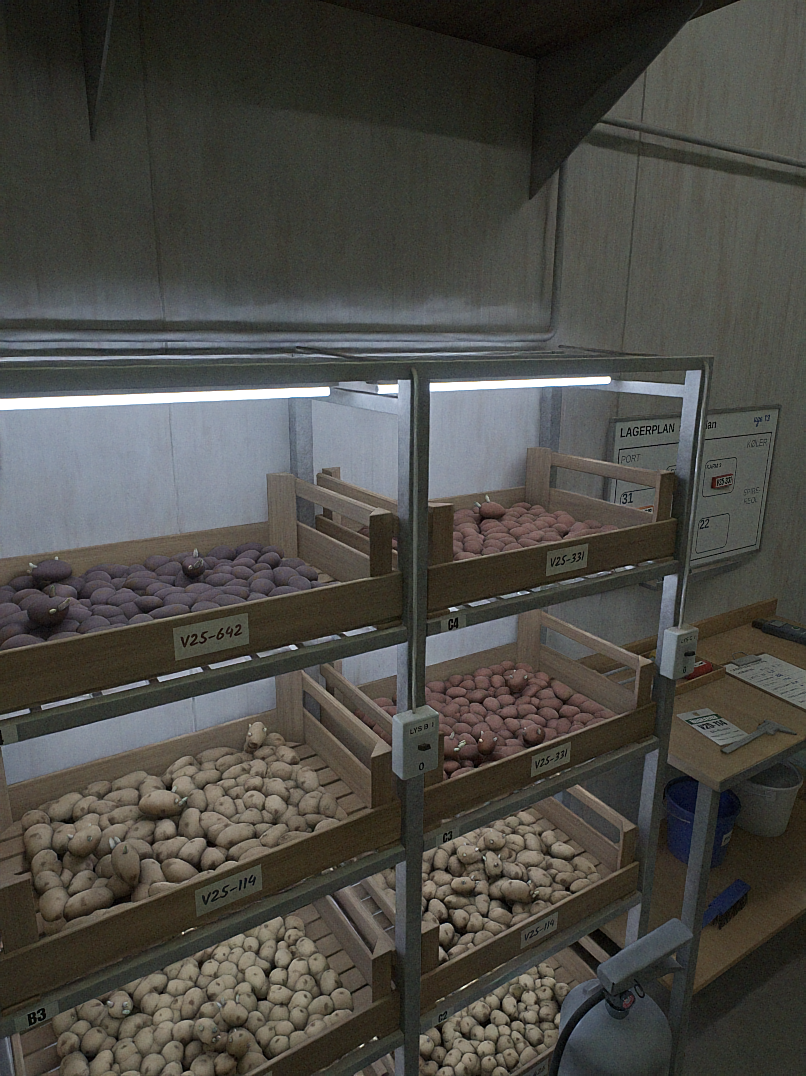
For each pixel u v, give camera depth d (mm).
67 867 1103
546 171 1539
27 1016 926
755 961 2212
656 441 1987
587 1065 1292
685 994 1772
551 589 1290
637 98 1695
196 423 1312
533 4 1265
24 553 1207
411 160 1422
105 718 893
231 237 1271
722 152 1890
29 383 766
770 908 2049
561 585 1311
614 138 1685
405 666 1142
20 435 1164
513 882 1564
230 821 1217
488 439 1686
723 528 2252
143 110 1154
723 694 1966
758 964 2202
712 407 2109
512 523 1500
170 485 1312
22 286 1119
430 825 1268
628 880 1637
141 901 993
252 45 1219
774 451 2301
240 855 1136
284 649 1518
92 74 1059
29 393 926
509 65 1492
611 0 1248
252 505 1406
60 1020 1290
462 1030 1716
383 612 1102
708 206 1908
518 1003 1793
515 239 1599
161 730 1410
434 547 1135
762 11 1852
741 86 1872
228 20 1190
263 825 1201
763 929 1976
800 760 1920
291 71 1262
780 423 2315
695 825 1671
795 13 1920
